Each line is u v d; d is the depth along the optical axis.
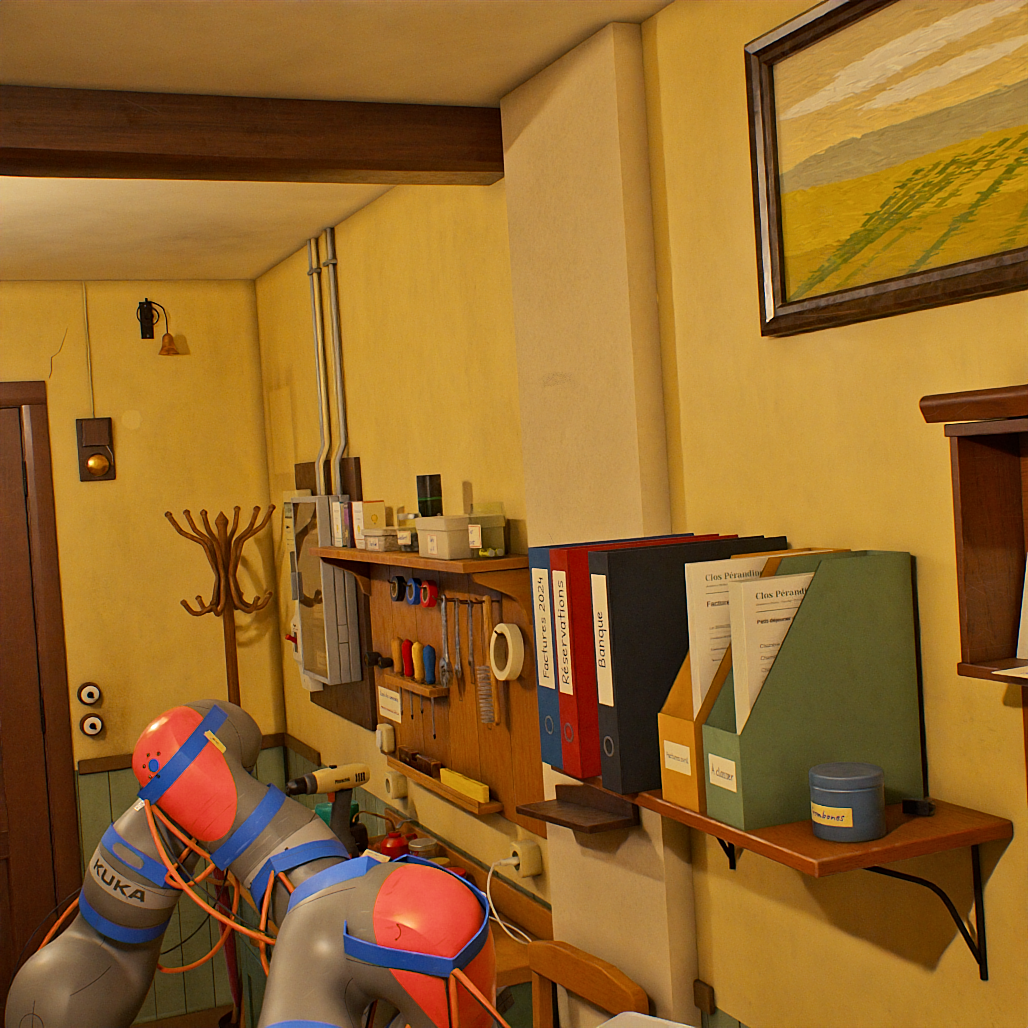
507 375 2.769
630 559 1.793
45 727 4.376
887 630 1.653
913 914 1.730
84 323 4.431
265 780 4.668
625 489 2.237
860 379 1.751
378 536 3.194
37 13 1.968
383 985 1.387
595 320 2.291
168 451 4.538
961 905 1.648
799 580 1.620
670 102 2.124
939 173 1.586
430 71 2.375
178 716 1.865
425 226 3.132
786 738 1.602
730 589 1.611
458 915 1.384
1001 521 1.475
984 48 1.508
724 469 2.058
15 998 1.915
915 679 1.668
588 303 2.310
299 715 4.510
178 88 2.379
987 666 1.435
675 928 2.217
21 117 2.306
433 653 3.185
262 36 2.132
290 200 3.381
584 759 1.900
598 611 1.811
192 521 4.479
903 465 1.687
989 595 1.468
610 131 2.198
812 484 1.860
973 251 1.545
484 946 1.400
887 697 1.654
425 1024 1.399
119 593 4.476
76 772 4.424
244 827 1.825
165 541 4.534
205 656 4.587
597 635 1.818
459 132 2.610
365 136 2.540
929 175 1.601
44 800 4.386
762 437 1.961
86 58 2.184
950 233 1.577
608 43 2.183
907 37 1.619
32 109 2.313
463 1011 1.393
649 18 2.164
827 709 1.622
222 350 4.607
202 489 4.581
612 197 2.207
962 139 1.548
